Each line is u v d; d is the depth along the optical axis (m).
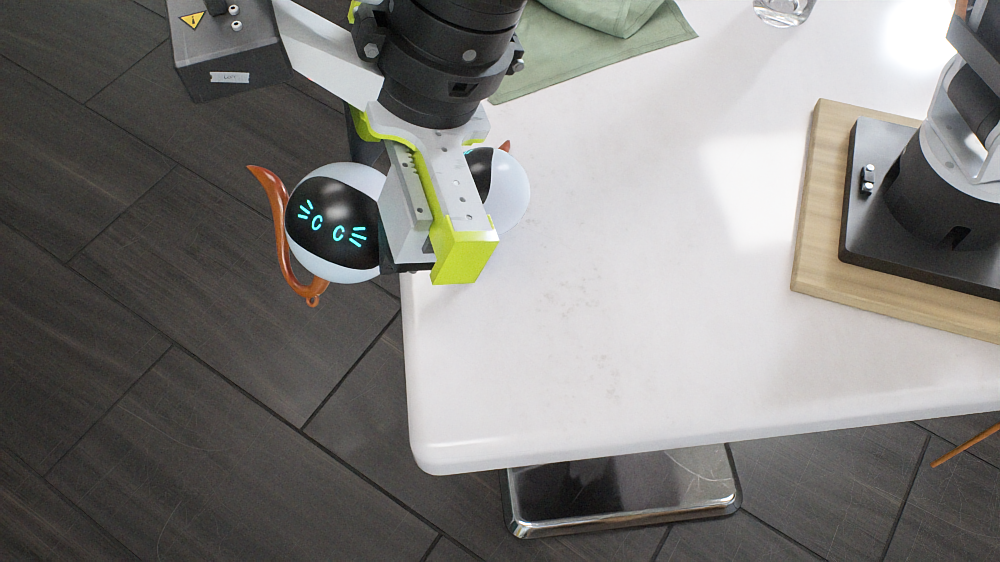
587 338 0.561
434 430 0.524
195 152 1.636
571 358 0.553
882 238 0.572
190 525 1.234
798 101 0.683
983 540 1.225
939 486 1.269
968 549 1.217
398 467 1.284
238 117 1.687
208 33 0.296
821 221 0.598
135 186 1.588
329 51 0.318
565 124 0.668
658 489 1.238
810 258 0.580
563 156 0.650
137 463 1.286
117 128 1.671
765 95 0.687
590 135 0.662
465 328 0.565
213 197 1.574
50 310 1.437
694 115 0.674
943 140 0.529
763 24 0.735
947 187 0.526
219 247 1.510
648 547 1.218
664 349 0.557
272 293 1.457
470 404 0.534
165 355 1.389
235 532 1.228
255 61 0.298
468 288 0.583
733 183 0.635
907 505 1.253
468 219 0.327
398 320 1.428
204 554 1.211
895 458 1.294
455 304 0.575
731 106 0.680
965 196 0.521
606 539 1.224
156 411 1.334
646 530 1.232
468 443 0.520
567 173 0.640
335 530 1.231
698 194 0.629
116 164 1.618
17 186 1.587
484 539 1.224
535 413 0.531
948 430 1.320
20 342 1.402
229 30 0.296
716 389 0.540
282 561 1.206
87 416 1.329
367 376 1.369
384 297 1.453
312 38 0.314
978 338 0.558
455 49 0.316
